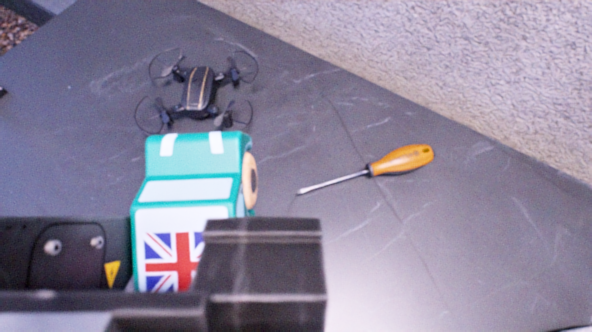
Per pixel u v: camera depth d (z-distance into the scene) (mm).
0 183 421
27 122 461
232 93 487
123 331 50
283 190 421
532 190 426
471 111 572
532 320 359
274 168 435
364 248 391
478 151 450
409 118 472
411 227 403
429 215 409
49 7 1352
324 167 436
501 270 382
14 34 1605
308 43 663
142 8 563
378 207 413
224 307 56
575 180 433
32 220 83
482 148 452
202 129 460
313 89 493
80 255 102
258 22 697
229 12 724
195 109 434
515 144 576
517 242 396
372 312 360
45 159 436
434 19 475
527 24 412
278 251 65
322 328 60
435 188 425
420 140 456
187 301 50
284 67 510
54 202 410
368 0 510
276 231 67
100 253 113
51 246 87
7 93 482
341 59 647
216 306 56
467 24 454
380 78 630
